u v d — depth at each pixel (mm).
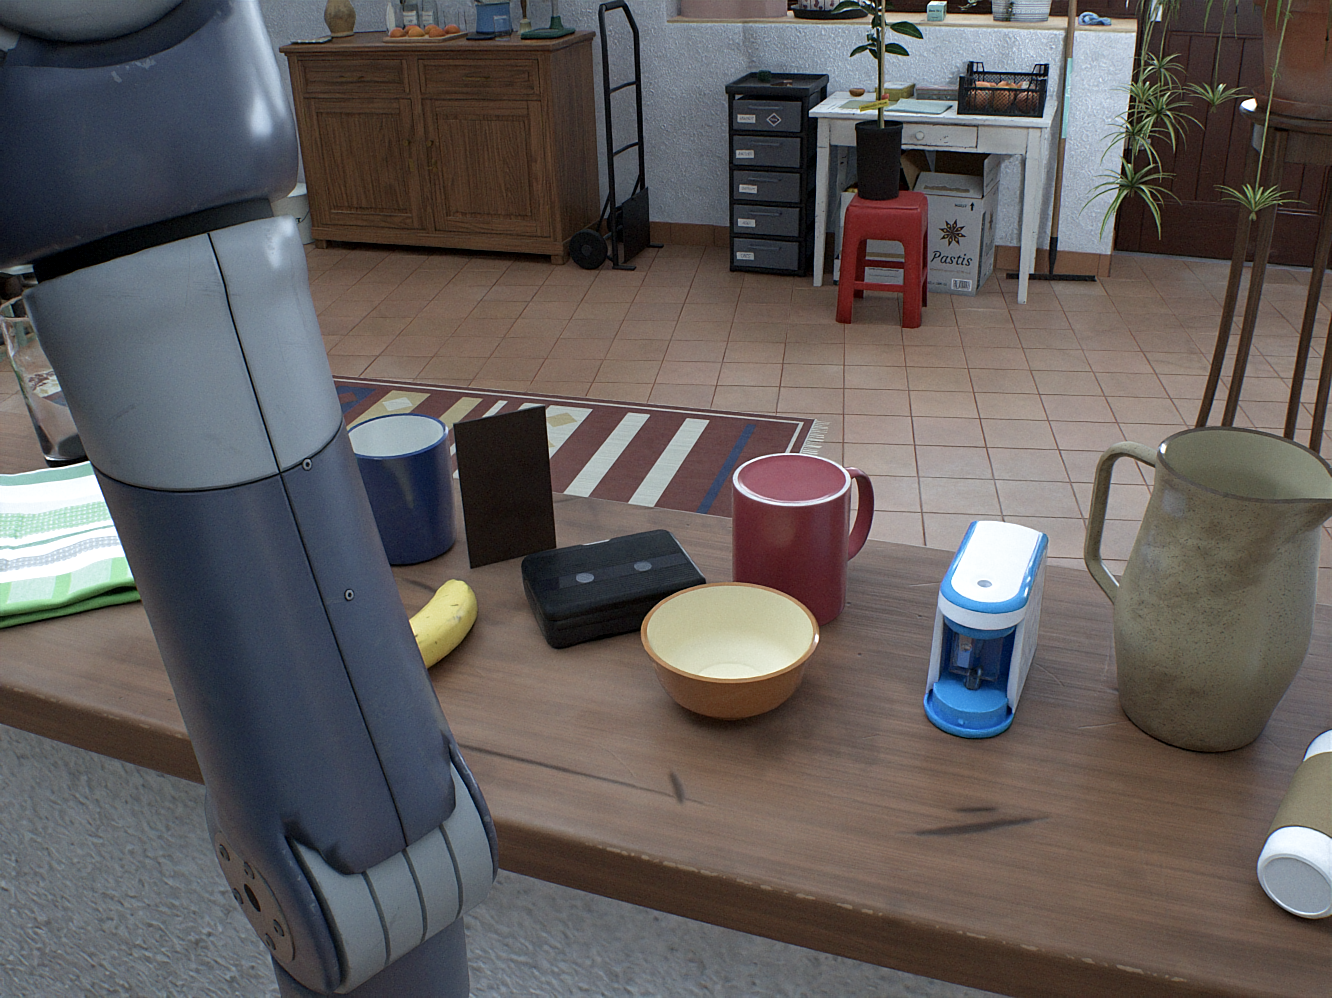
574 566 849
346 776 396
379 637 404
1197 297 4405
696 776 694
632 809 671
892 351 4005
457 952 478
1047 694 746
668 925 732
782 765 699
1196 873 604
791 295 4572
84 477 1034
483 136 4892
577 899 752
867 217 4084
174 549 370
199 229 352
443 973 469
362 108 5032
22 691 795
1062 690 749
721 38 4789
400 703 409
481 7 4823
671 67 4918
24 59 323
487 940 806
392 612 413
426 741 419
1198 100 4573
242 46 350
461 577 903
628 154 5159
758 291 4623
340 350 4225
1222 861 610
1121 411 3508
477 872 439
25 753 922
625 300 4586
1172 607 652
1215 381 2526
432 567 918
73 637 847
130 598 883
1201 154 4659
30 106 319
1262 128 2189
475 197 5033
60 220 330
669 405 3663
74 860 970
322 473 386
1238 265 2398
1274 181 2153
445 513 919
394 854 410
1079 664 773
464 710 758
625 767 703
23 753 923
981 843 634
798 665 703
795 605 761
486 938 806
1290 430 2541
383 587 410
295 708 386
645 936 745
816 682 769
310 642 385
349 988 421
